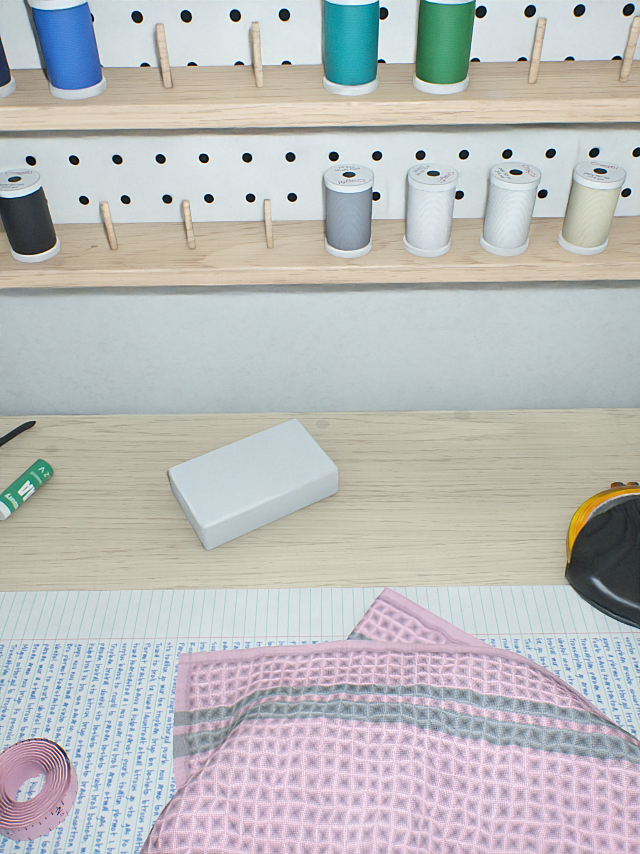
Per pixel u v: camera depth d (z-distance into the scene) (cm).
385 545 49.5
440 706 38.4
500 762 36.7
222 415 58.7
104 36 40.2
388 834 33.9
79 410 61.5
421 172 42.1
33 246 43.5
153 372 58.8
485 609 45.9
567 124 43.5
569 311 55.1
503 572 47.9
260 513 49.6
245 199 46.6
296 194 46.4
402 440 56.5
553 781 35.8
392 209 47.1
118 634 45.0
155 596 46.9
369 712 37.9
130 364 58.3
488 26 39.9
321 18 39.6
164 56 37.5
